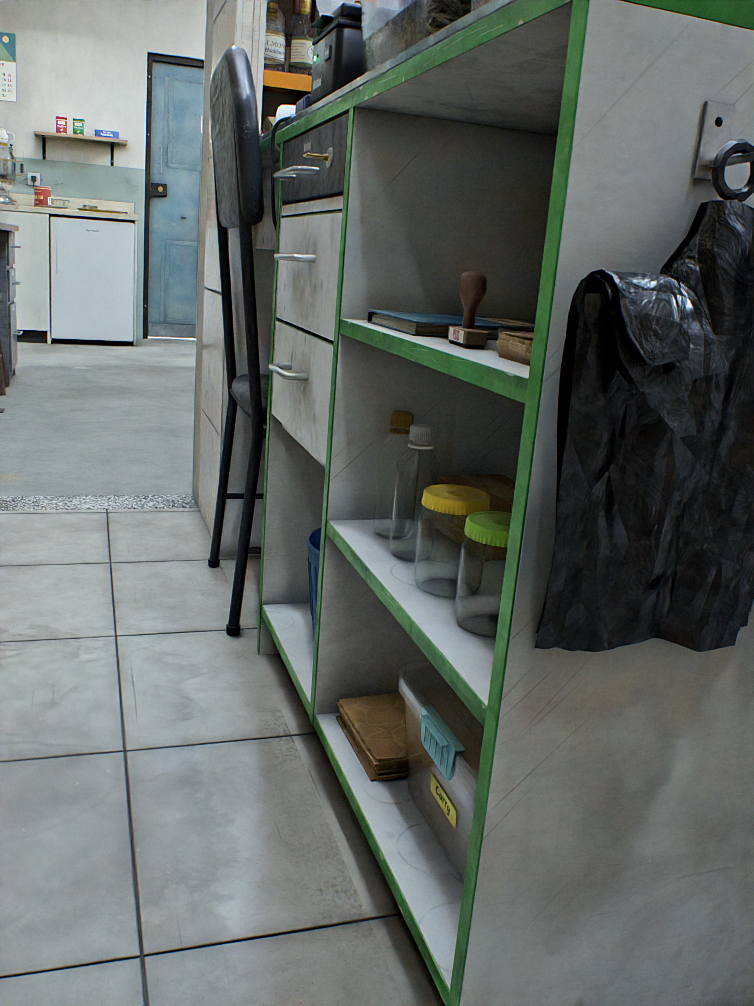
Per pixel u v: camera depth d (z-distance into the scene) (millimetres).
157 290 6644
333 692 1202
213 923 941
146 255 6507
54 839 1052
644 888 761
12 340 4173
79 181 6177
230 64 1411
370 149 1014
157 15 6032
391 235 1050
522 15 604
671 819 747
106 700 1386
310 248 1203
